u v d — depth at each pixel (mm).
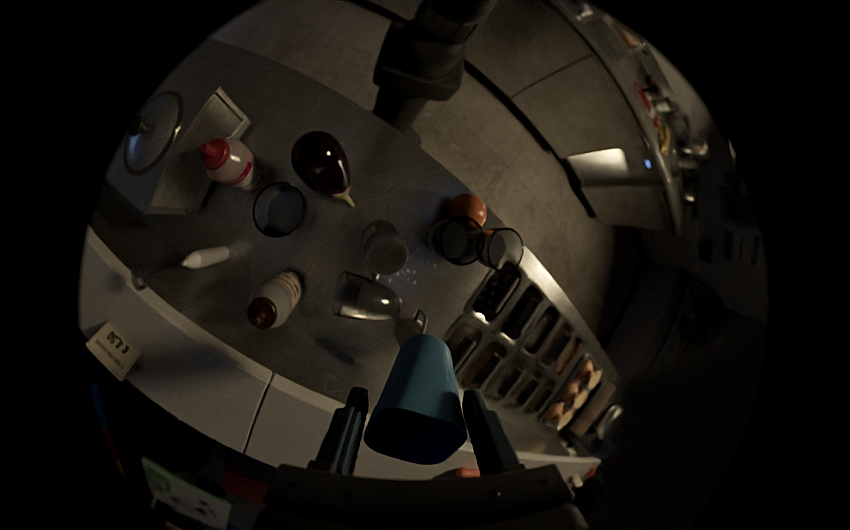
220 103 172
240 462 1422
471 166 1321
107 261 118
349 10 682
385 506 59
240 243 361
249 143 304
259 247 377
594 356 826
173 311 196
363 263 453
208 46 149
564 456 701
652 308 1924
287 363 328
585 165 1272
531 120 1186
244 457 1422
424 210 456
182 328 194
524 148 1377
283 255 398
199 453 544
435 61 332
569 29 406
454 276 520
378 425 170
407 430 180
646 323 1933
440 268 504
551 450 693
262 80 258
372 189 414
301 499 56
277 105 294
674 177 745
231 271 369
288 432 277
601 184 1294
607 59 440
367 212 425
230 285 376
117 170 105
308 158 258
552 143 1263
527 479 69
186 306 237
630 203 1179
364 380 447
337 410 124
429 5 165
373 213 429
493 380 653
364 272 459
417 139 1137
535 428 837
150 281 196
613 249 1984
